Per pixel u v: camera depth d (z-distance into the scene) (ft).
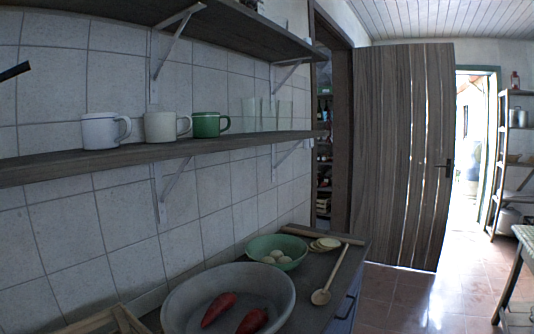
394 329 4.430
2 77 0.669
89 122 1.108
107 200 1.608
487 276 5.426
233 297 1.984
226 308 1.896
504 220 7.023
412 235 6.549
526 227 3.343
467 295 4.918
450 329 3.987
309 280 2.439
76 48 1.304
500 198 6.982
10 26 0.870
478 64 7.669
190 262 2.326
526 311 3.004
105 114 1.148
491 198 7.960
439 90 5.693
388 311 5.053
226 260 2.795
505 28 5.973
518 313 3.067
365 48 6.623
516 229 3.411
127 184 1.754
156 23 1.697
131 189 1.783
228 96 2.674
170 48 1.684
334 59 7.331
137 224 1.831
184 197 2.250
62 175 0.798
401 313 4.896
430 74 5.757
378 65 6.505
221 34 2.115
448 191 5.875
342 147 7.605
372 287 6.101
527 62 6.388
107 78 1.538
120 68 1.615
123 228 1.721
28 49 1.015
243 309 1.990
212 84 2.456
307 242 3.322
